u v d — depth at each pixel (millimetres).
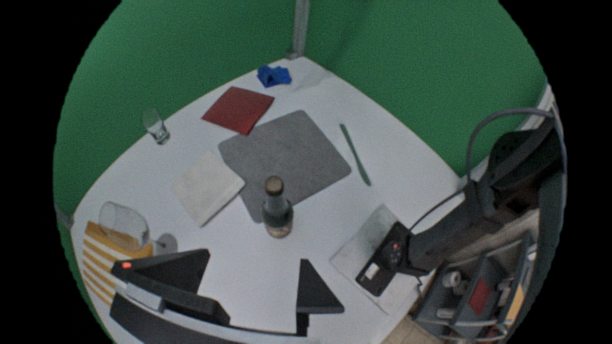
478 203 179
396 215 512
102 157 424
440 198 552
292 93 688
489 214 160
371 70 636
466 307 710
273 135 586
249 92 652
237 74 696
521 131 111
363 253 449
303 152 569
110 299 253
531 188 109
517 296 388
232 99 630
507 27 170
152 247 388
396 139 640
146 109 491
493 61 295
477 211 177
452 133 540
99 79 265
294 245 453
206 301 61
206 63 558
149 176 483
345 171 555
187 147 542
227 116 590
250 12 512
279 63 780
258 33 610
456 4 264
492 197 156
